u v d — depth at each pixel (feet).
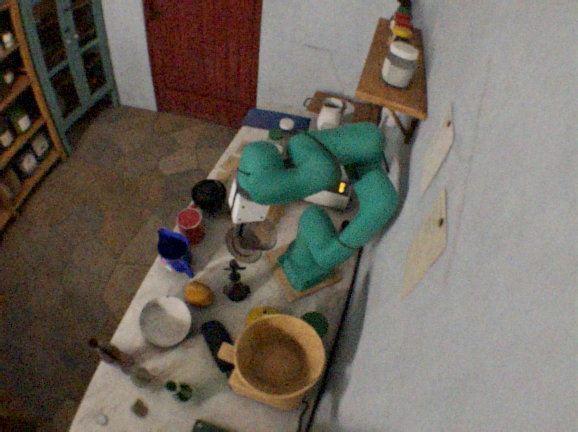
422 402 0.870
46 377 4.545
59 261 6.164
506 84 0.937
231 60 7.471
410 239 1.826
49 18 5.365
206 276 3.354
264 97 8.060
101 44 7.625
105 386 2.476
